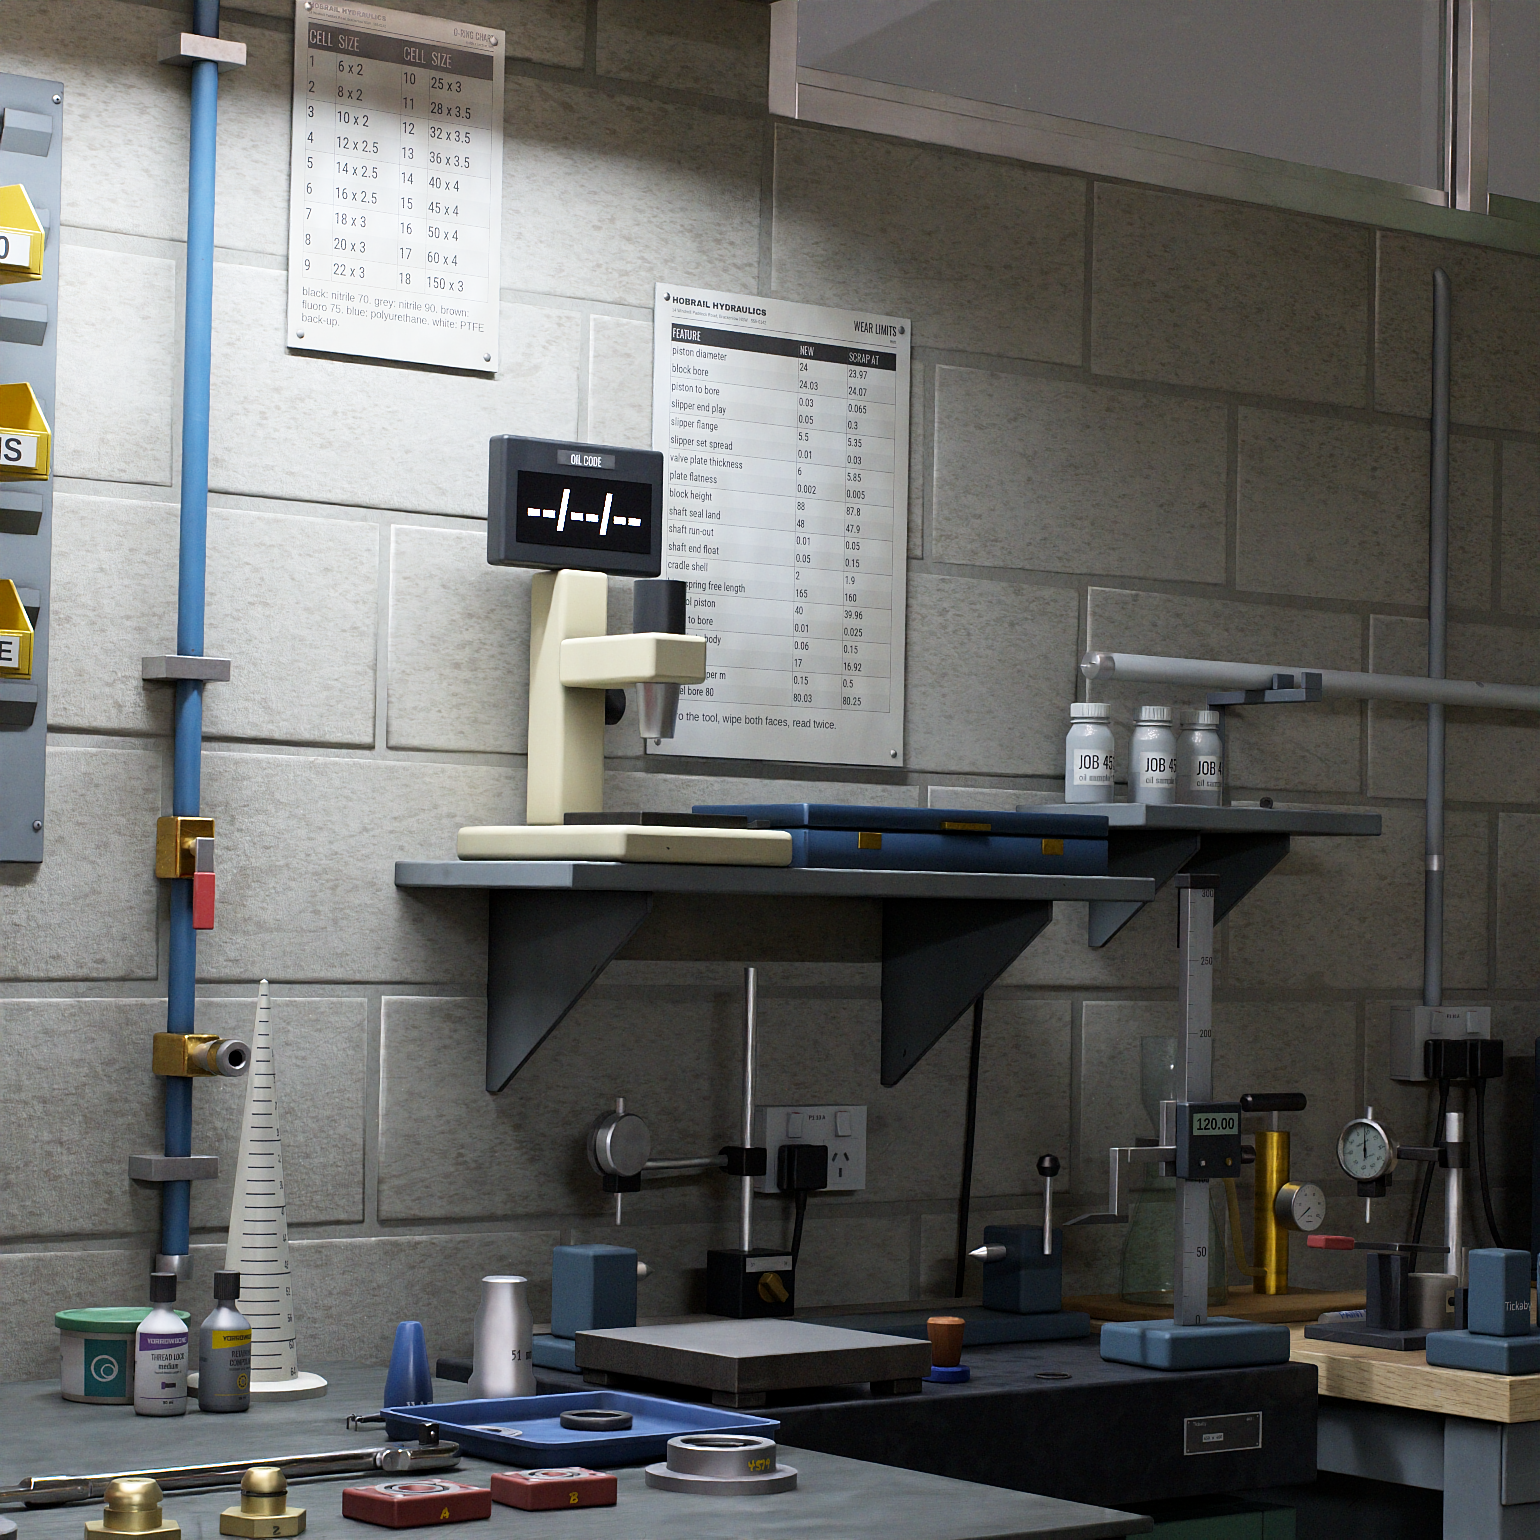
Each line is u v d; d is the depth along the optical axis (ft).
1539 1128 13.015
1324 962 12.873
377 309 10.564
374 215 10.563
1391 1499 11.051
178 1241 10.023
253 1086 9.549
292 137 10.406
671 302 11.193
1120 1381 10.161
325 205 10.465
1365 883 13.004
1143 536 12.388
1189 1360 10.409
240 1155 9.547
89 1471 8.189
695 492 11.236
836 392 11.575
